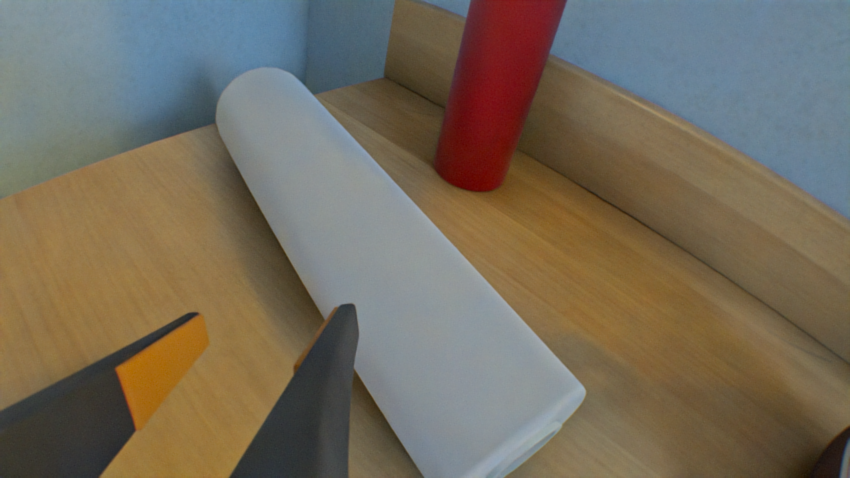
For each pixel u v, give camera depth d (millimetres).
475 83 262
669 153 288
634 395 207
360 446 167
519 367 133
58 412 56
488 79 257
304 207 186
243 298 209
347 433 67
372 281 158
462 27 354
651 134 291
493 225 287
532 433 125
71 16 316
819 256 243
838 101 225
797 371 237
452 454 126
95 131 391
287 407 54
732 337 250
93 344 173
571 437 185
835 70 219
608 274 272
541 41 242
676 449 187
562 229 298
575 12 318
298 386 60
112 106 392
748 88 261
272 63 513
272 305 209
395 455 167
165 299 199
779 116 254
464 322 143
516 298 242
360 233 170
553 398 127
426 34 380
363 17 459
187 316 99
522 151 368
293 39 515
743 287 287
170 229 232
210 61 449
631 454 182
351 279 162
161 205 244
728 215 276
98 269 202
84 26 330
